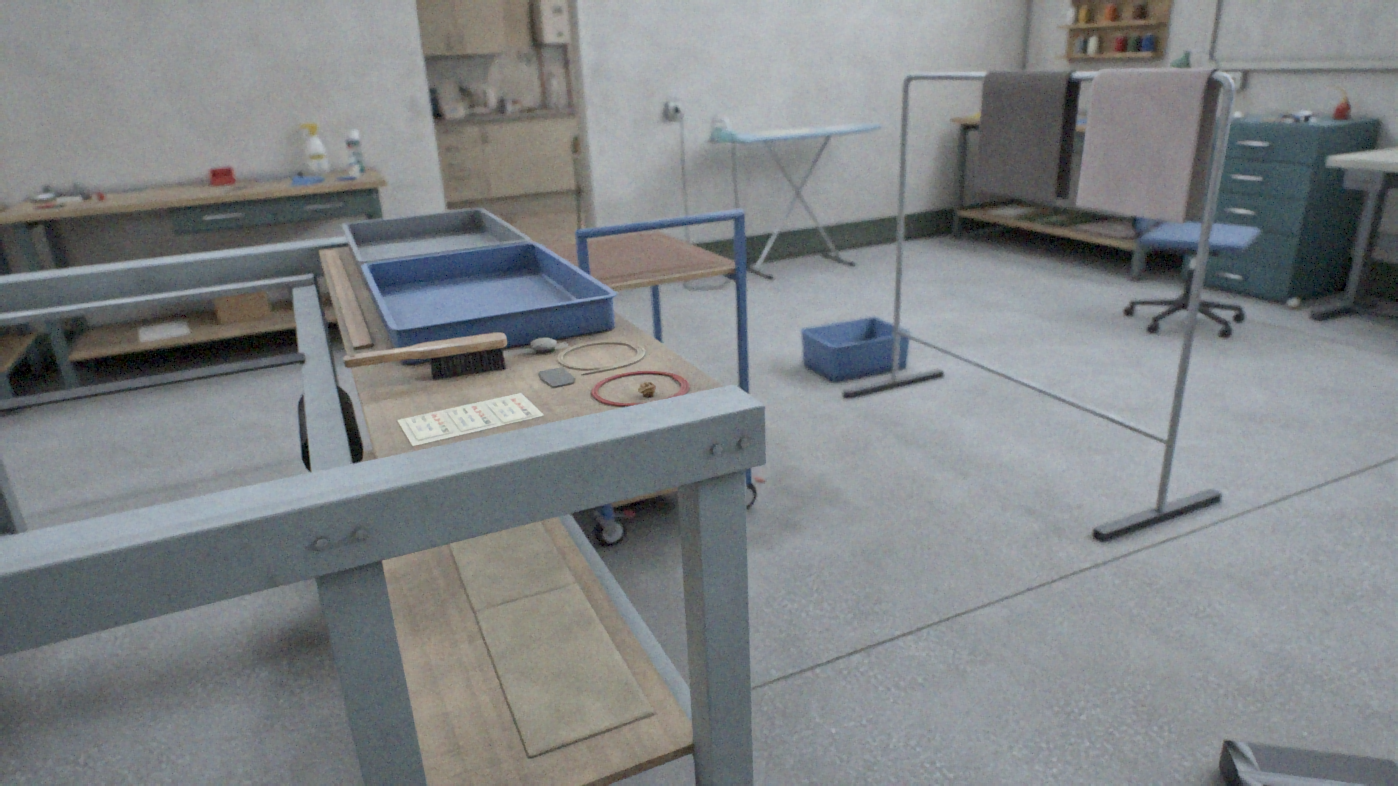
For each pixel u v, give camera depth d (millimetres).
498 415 1284
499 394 1371
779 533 2642
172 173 4432
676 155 5528
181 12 4241
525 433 1184
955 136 6379
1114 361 3896
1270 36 4830
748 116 5650
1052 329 4362
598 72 5163
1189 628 2134
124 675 2153
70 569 929
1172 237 4102
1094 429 3235
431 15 7987
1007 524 2630
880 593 2329
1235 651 2048
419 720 1624
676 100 5415
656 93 5349
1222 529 2549
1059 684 1971
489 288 2006
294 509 1010
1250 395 3466
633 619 1922
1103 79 2473
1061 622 2179
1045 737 1824
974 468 2985
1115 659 2041
